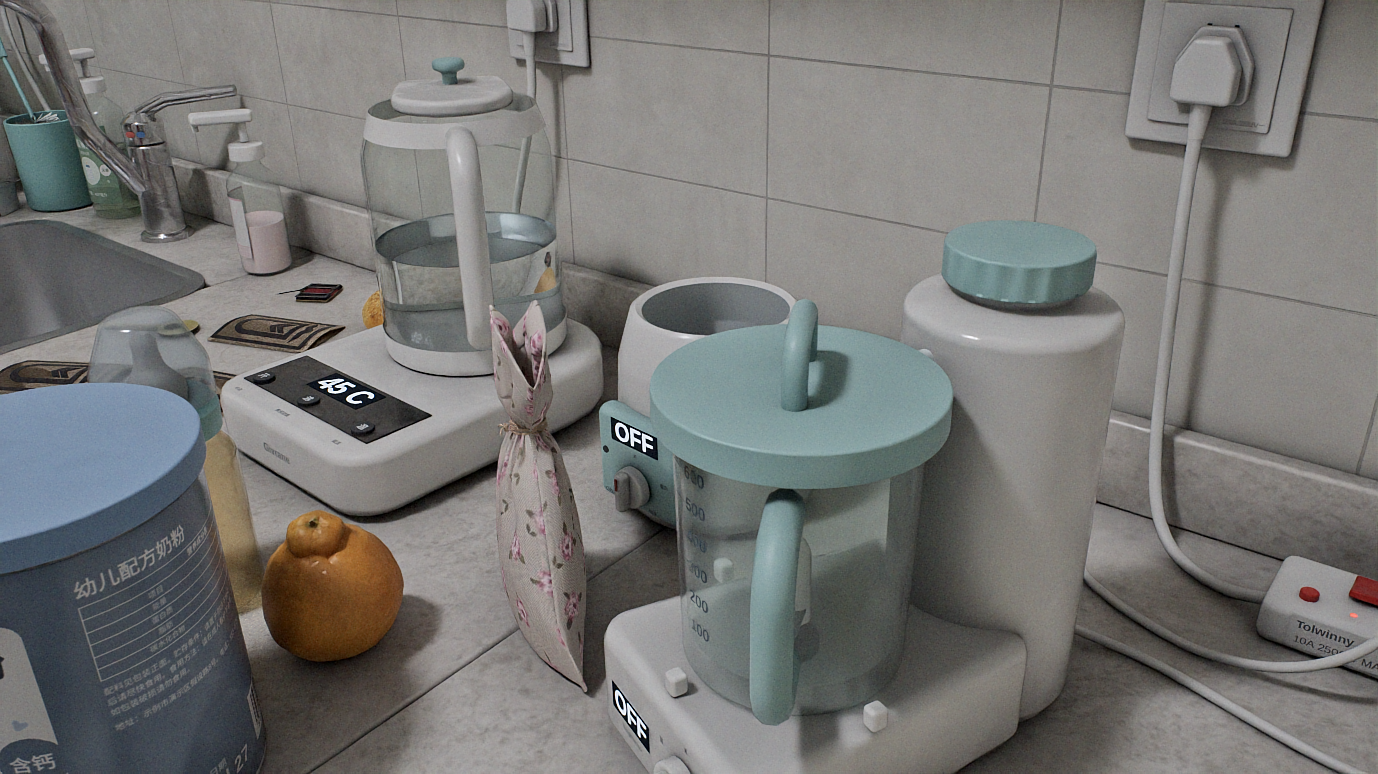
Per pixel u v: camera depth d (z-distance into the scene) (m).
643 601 0.620
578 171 0.915
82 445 0.440
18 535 0.382
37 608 0.397
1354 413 0.607
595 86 0.870
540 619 0.540
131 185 1.192
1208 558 0.648
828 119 0.750
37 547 0.386
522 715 0.540
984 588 0.486
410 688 0.559
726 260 0.849
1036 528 0.472
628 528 0.688
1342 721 0.526
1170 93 0.579
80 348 0.958
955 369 0.452
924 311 0.465
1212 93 0.566
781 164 0.786
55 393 0.484
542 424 0.562
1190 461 0.656
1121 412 0.687
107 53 1.346
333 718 0.540
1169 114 0.604
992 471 0.461
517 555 0.542
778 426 0.398
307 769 0.510
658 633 0.496
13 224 1.288
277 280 1.105
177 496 0.428
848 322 0.798
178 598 0.438
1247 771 0.499
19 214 1.330
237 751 0.486
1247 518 0.647
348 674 0.569
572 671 0.547
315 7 1.058
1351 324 0.593
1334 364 0.605
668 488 0.645
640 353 0.647
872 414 0.405
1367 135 0.558
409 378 0.773
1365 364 0.595
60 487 0.411
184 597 0.442
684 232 0.866
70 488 0.410
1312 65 0.562
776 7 0.744
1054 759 0.508
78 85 1.120
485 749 0.519
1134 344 0.671
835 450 0.381
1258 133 0.582
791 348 0.402
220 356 0.938
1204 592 0.619
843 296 0.793
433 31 0.966
